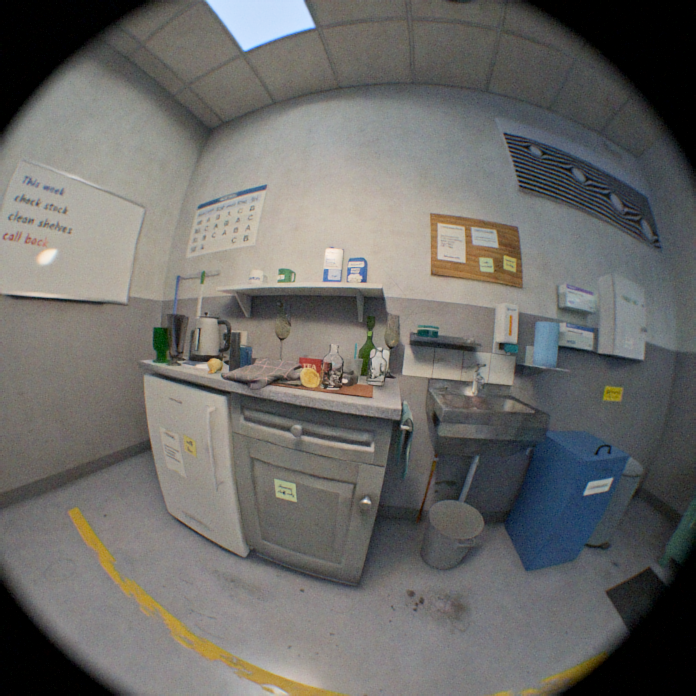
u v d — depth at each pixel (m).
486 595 0.508
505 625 0.325
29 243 0.380
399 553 0.861
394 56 0.648
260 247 1.248
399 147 0.990
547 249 0.831
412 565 0.774
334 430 0.586
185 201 1.428
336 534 0.606
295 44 0.572
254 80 0.870
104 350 1.054
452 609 0.487
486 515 0.991
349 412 0.547
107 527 0.579
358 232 1.098
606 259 0.693
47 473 0.536
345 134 1.061
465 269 0.964
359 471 0.571
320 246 1.154
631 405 0.675
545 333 0.754
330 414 0.581
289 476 0.632
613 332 0.640
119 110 0.487
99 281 0.933
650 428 0.586
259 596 0.562
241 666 0.238
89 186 0.621
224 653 0.269
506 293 0.928
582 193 0.662
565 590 0.337
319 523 0.617
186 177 1.373
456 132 0.880
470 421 0.671
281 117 1.164
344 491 0.590
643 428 0.619
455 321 1.010
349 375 0.720
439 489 1.067
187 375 0.684
